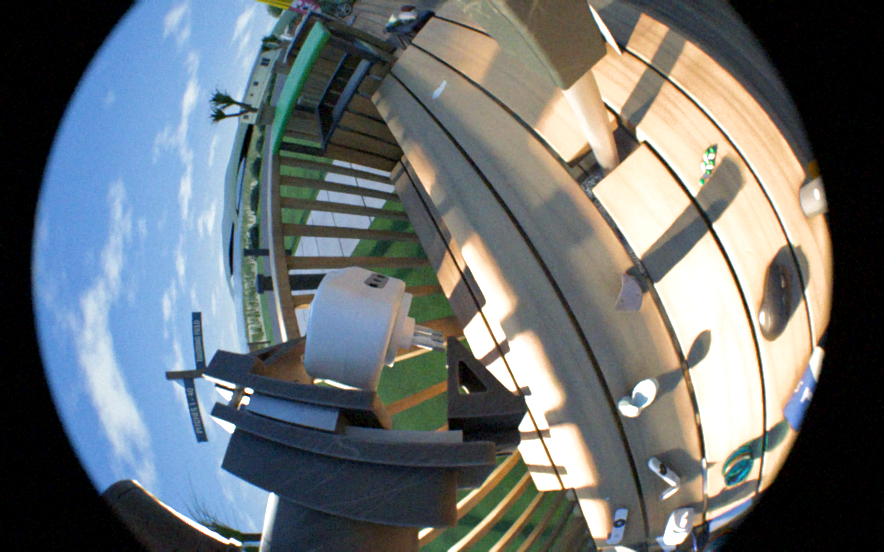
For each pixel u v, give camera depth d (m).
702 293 0.196
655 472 0.196
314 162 0.985
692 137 0.180
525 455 0.666
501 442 0.090
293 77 0.690
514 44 0.120
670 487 0.151
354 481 0.051
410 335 0.128
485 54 0.421
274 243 0.647
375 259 0.898
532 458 0.646
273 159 0.811
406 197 1.068
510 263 0.423
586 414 0.313
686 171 0.201
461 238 0.498
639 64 0.207
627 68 0.226
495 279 0.445
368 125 0.897
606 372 0.299
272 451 0.055
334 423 0.065
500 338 0.759
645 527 0.159
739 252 0.147
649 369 0.249
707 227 0.187
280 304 0.572
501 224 0.433
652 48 0.176
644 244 0.263
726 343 0.158
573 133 0.323
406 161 1.067
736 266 0.152
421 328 0.149
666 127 0.209
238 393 0.074
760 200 0.105
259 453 0.054
